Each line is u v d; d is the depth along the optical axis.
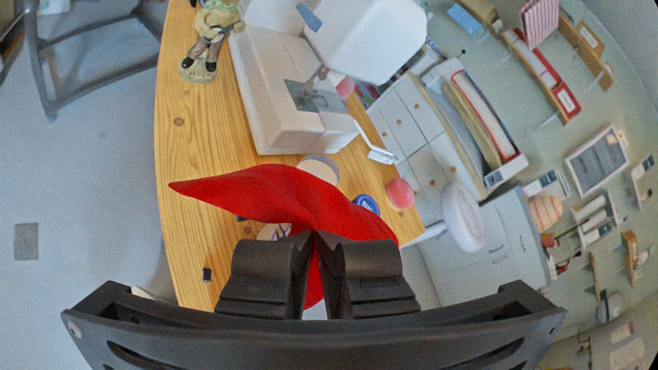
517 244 1.020
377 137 0.568
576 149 0.891
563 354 0.657
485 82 1.413
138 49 1.152
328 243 0.104
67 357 0.344
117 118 0.910
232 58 0.405
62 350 0.345
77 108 0.781
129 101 0.985
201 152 0.301
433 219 1.358
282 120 0.300
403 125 1.481
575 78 0.797
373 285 0.065
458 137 1.237
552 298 0.980
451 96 1.337
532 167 1.199
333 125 0.354
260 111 0.339
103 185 0.756
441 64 1.275
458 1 1.297
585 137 0.816
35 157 0.560
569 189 0.955
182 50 0.369
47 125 0.641
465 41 1.464
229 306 0.055
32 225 0.470
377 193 0.459
